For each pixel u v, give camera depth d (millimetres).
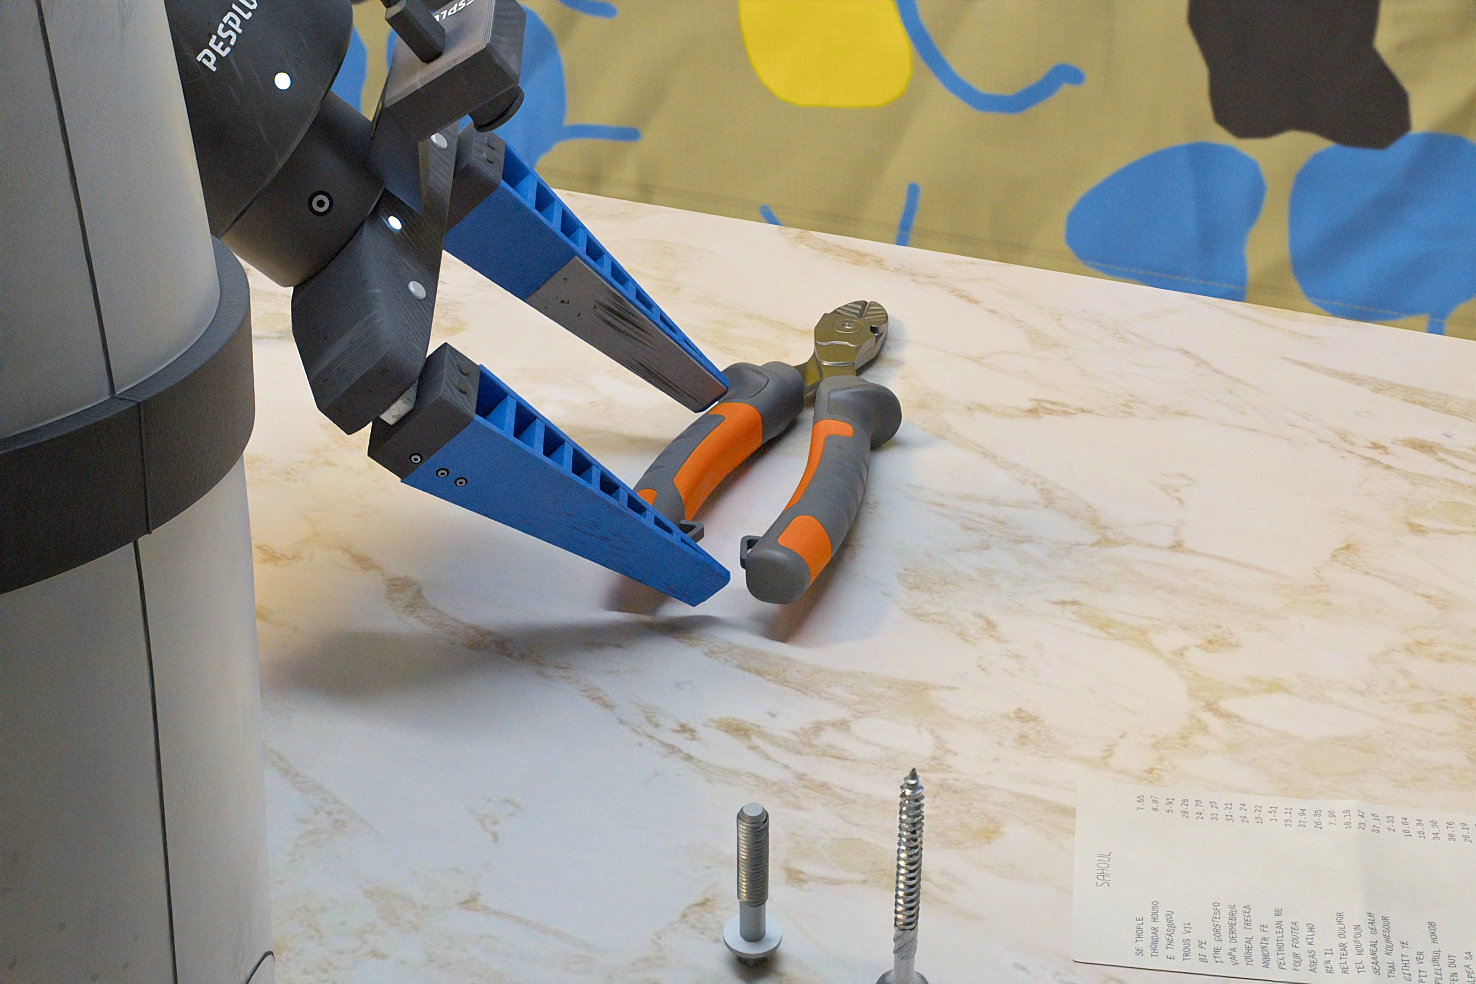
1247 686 736
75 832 293
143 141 288
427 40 670
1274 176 885
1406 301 894
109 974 303
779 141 943
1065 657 747
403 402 682
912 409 858
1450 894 664
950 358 885
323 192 689
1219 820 687
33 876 290
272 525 802
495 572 782
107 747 293
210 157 652
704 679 739
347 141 695
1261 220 896
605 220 967
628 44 942
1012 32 888
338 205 692
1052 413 856
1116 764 707
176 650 302
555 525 720
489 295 921
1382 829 684
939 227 941
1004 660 746
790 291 923
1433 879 668
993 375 875
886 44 907
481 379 700
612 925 656
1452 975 640
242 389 311
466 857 677
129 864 302
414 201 704
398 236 701
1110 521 804
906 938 620
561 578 779
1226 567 783
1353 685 736
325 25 671
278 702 730
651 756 710
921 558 788
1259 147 881
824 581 778
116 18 283
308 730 720
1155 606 767
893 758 710
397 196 703
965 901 663
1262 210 894
